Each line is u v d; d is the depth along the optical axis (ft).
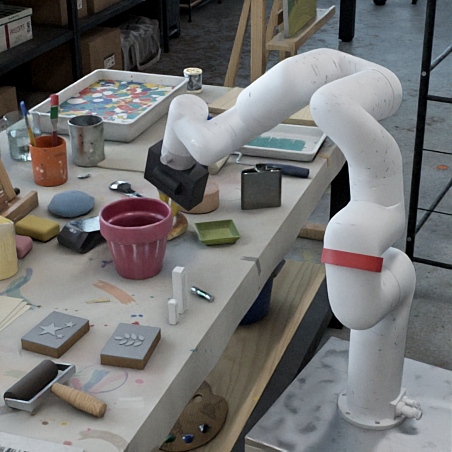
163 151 6.024
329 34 21.127
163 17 19.552
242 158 7.819
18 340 5.353
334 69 5.095
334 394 5.614
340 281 4.782
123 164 7.690
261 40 11.250
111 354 5.089
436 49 19.938
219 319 5.605
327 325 9.231
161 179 6.163
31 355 5.214
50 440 4.553
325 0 24.208
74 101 8.847
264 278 6.405
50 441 4.546
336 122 4.657
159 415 4.834
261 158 7.815
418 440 5.225
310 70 4.996
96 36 17.180
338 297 4.831
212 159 5.652
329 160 7.864
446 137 15.210
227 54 19.719
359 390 5.292
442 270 11.201
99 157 7.684
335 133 4.699
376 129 4.644
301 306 9.215
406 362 5.910
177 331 5.425
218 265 6.140
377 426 5.294
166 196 6.407
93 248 6.372
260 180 6.826
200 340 5.338
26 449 4.454
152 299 5.754
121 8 17.497
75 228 6.304
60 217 6.817
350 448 5.168
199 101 5.820
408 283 5.008
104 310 5.642
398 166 4.765
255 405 7.797
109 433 4.597
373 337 5.106
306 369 5.850
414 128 15.600
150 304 5.700
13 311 5.629
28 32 15.310
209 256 6.255
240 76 18.306
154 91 9.101
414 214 10.319
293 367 8.280
